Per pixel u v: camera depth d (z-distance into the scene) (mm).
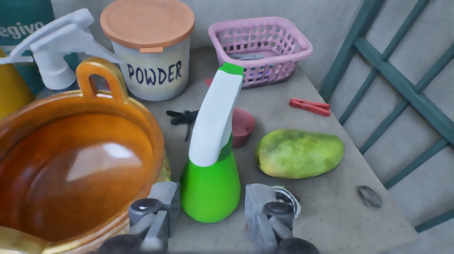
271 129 433
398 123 554
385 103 577
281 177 348
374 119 613
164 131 411
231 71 233
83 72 232
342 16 617
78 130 290
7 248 142
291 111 463
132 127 290
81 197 282
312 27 617
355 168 400
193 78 494
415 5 442
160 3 414
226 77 229
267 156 337
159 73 397
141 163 303
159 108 440
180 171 370
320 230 335
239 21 493
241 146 404
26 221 249
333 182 381
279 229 94
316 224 340
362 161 409
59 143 286
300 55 442
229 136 236
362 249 325
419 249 558
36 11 333
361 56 619
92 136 303
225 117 201
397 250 614
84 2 438
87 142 304
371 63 595
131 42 343
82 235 174
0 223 224
